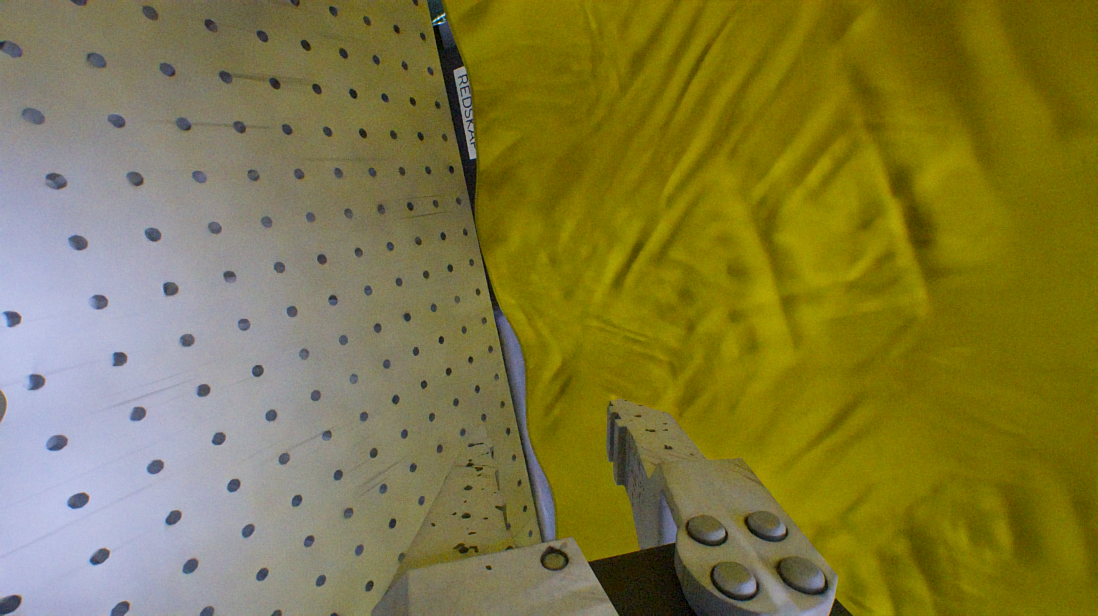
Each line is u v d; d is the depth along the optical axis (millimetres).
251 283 256
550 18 363
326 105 301
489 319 417
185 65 238
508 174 397
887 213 270
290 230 276
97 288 205
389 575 315
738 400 352
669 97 326
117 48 216
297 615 264
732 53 303
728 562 70
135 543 209
